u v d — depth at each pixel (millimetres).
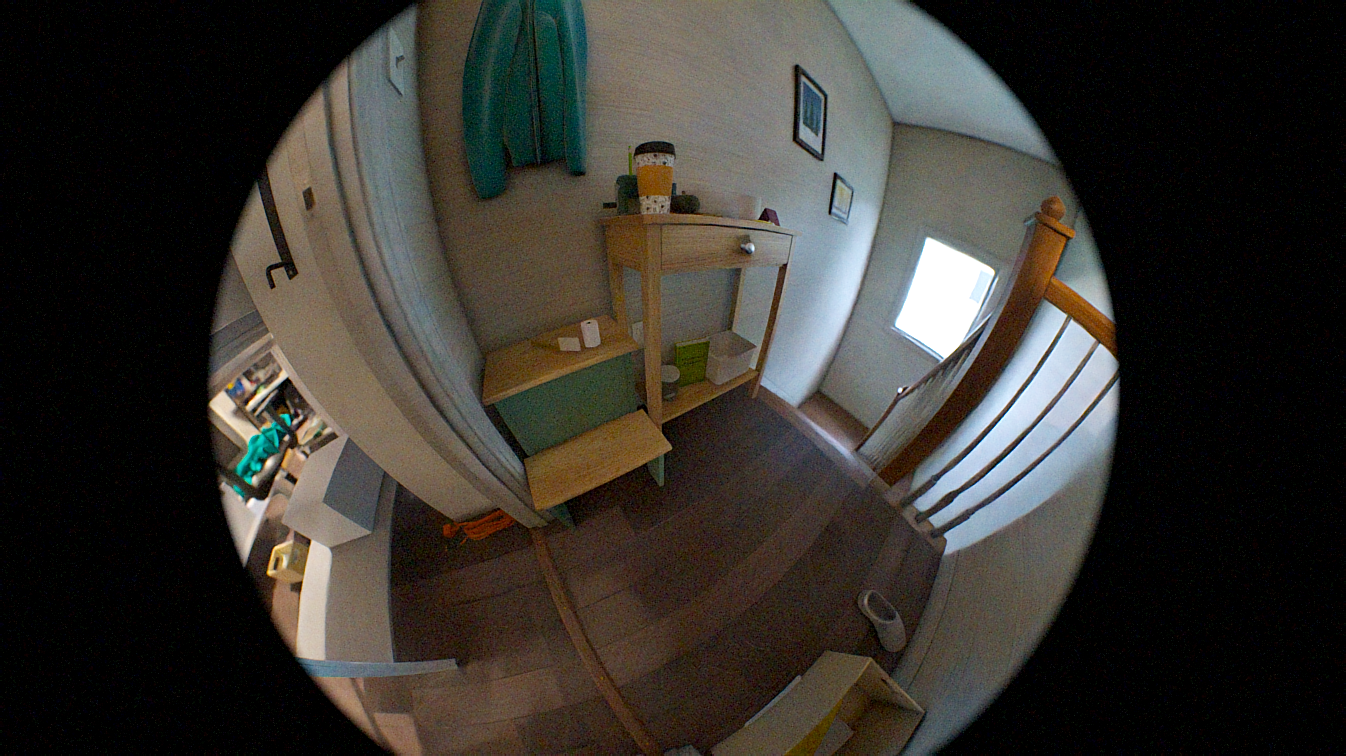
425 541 491
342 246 83
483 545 549
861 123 640
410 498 600
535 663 302
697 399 881
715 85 367
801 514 660
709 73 329
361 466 355
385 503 380
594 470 567
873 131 719
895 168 1030
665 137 459
